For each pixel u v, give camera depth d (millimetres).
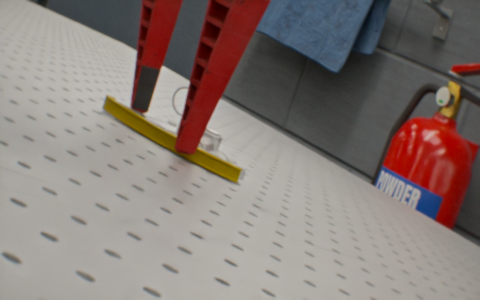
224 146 768
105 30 3153
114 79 886
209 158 565
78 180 352
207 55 546
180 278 285
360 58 1649
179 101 1020
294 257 418
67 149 404
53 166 354
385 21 1623
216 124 956
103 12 3126
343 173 1186
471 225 1401
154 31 607
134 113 580
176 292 267
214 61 529
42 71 652
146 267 278
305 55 1644
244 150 822
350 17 1585
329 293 375
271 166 798
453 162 1305
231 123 1080
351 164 1611
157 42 611
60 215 287
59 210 292
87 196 333
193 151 559
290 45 1657
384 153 1426
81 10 3063
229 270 329
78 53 988
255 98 1830
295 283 362
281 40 1705
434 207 1305
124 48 1632
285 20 1704
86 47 1152
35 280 215
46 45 888
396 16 1606
